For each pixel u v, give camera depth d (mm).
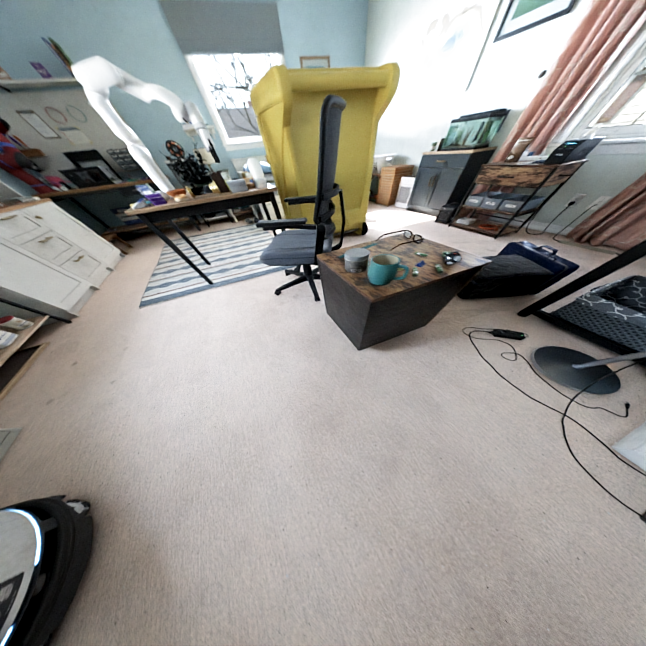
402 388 795
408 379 822
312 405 777
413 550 482
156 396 874
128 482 642
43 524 492
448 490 557
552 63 1330
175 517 568
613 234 1397
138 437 747
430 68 1897
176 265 1982
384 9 1996
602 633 384
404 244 701
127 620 445
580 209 1543
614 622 391
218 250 2196
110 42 1755
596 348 849
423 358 893
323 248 951
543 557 457
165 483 631
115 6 1638
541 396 723
